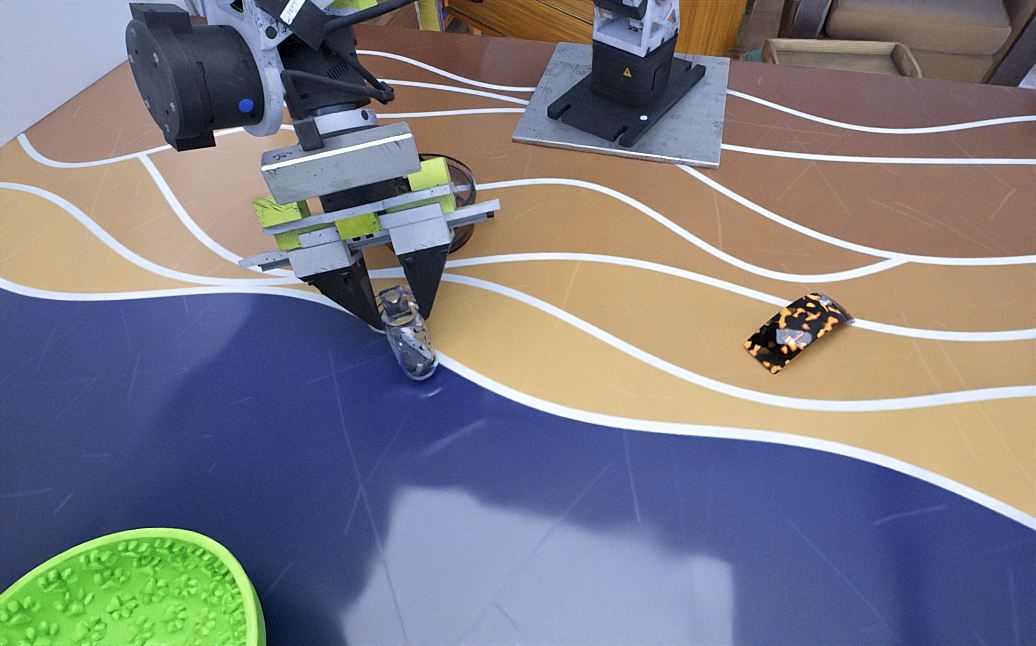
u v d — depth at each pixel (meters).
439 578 0.355
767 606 0.339
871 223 0.545
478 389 0.442
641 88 0.632
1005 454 0.393
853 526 0.366
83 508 0.393
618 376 0.445
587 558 0.360
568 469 0.398
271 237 0.564
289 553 0.369
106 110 0.731
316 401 0.441
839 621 0.332
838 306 0.454
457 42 0.814
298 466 0.407
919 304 0.480
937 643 0.323
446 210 0.385
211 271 0.536
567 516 0.377
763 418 0.418
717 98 0.680
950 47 1.683
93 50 0.768
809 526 0.367
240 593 0.282
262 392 0.448
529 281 0.513
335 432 0.423
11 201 0.616
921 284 0.494
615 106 0.659
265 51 0.297
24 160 0.665
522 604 0.344
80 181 0.635
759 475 0.390
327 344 0.476
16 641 0.292
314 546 0.371
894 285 0.494
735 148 0.629
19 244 0.571
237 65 0.297
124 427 0.433
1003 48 1.680
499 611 0.342
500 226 0.562
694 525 0.370
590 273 0.517
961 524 0.365
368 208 0.362
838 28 1.751
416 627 0.338
